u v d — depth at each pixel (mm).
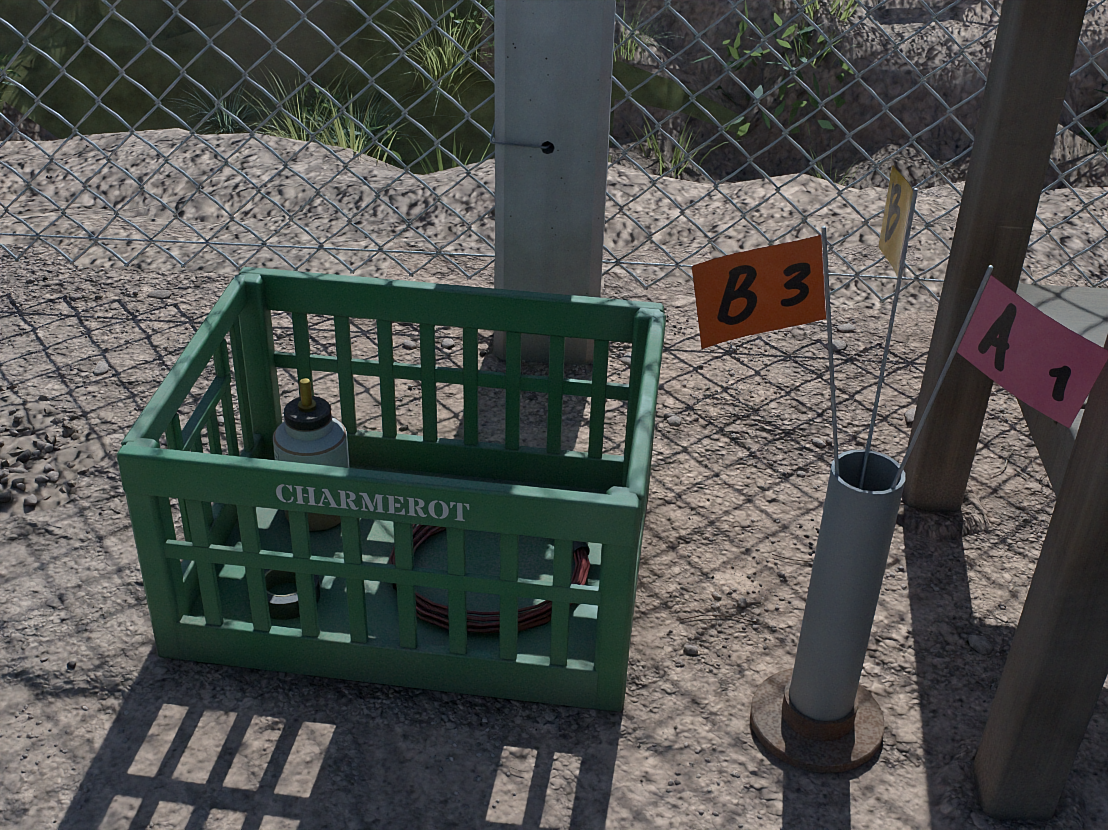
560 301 1217
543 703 1103
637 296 1672
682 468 1378
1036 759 967
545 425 1435
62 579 1210
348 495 998
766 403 1482
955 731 1089
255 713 1084
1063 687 924
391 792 1022
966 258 1159
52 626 1159
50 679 1107
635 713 1097
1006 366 813
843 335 1609
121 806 1002
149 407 1056
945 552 1279
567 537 993
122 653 1135
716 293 846
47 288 1647
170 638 1115
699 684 1127
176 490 1017
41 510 1291
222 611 1171
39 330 1566
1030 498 1353
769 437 1428
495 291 1225
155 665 1125
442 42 2718
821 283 855
